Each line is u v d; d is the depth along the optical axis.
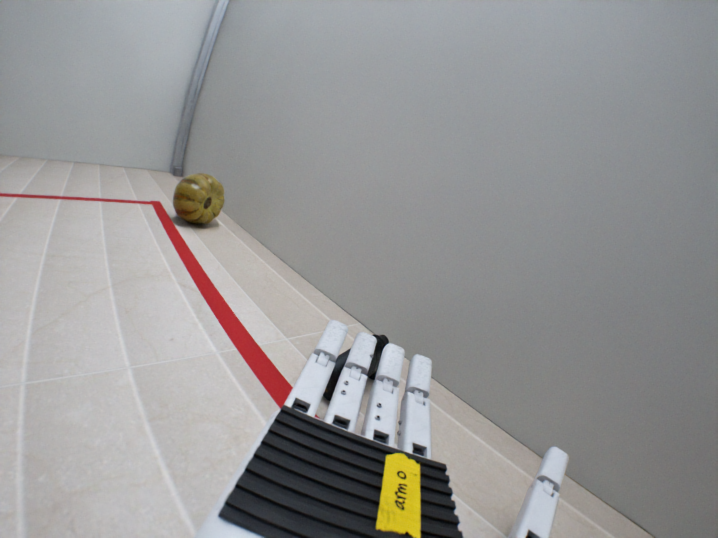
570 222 0.220
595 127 0.197
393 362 0.184
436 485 0.097
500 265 0.264
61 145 0.607
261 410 0.204
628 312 0.190
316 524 0.068
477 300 0.281
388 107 0.338
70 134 0.612
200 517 0.119
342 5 0.381
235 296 0.338
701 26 0.127
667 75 0.151
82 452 0.119
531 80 0.227
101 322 0.213
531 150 0.237
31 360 0.148
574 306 0.220
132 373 0.184
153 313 0.254
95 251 0.305
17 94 0.473
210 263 0.391
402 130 0.327
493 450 0.232
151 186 0.653
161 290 0.292
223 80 0.666
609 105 0.186
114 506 0.104
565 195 0.221
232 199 0.607
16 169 0.451
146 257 0.341
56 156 0.609
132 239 0.370
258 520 0.063
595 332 0.208
